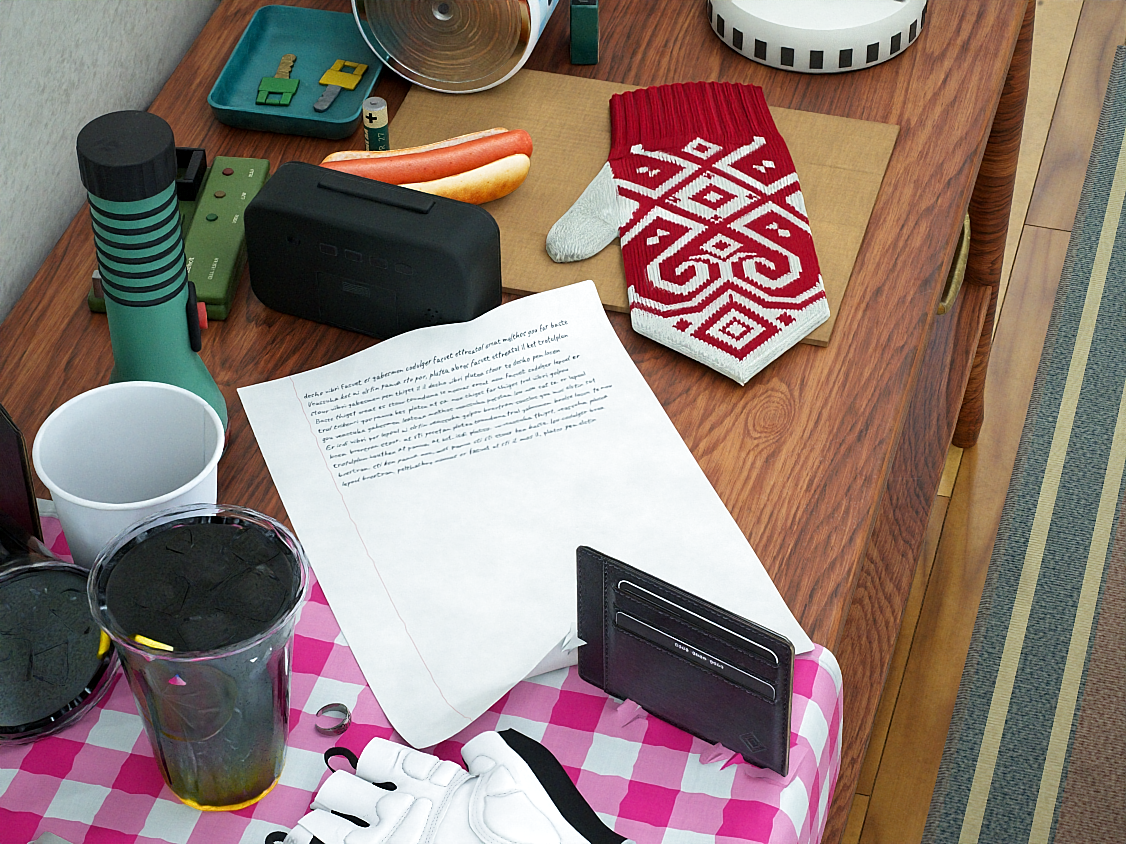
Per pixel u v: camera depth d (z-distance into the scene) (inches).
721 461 58.28
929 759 93.96
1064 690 96.05
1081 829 91.45
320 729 52.59
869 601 88.45
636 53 69.53
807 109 67.65
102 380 60.49
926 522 91.18
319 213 59.86
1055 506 102.90
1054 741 94.32
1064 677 96.51
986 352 102.52
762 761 51.67
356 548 56.43
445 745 52.45
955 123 67.13
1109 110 121.49
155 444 54.35
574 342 61.00
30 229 64.31
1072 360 109.06
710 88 67.12
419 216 59.73
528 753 50.90
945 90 68.16
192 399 53.28
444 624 54.78
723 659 50.56
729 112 66.48
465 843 49.56
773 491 57.58
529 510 57.22
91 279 63.11
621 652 52.18
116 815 51.28
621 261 63.03
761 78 68.65
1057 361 109.02
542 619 54.84
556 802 50.29
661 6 71.09
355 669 53.94
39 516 55.25
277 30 70.09
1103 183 117.57
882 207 64.70
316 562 56.11
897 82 68.44
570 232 63.14
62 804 51.50
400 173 63.49
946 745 94.37
